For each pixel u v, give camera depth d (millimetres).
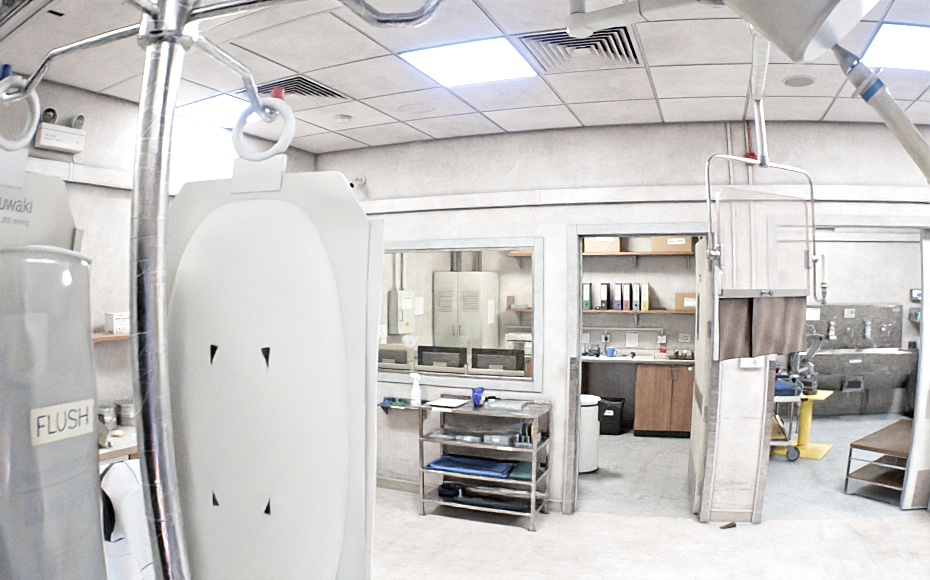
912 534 3026
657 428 6560
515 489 4523
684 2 1570
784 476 4763
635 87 3378
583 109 3902
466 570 3443
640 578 3201
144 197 206
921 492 3396
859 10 510
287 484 281
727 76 3030
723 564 3238
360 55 2939
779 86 3075
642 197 4141
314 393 286
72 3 1925
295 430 284
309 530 279
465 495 4390
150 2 195
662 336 6977
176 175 3776
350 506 283
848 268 6830
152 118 206
